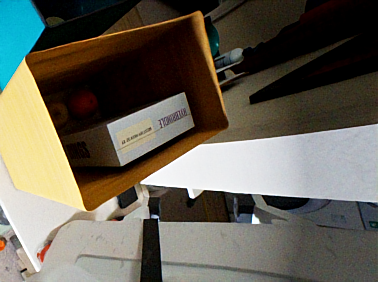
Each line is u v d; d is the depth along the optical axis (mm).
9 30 349
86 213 642
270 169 343
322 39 751
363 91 344
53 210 614
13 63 411
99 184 345
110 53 365
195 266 111
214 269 105
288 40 765
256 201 139
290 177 328
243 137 370
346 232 99
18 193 585
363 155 275
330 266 89
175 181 550
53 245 171
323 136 286
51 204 612
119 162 332
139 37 320
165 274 115
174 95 367
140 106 443
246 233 112
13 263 1566
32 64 275
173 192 1928
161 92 422
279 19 1140
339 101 343
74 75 454
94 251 150
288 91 462
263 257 99
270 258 97
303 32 739
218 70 820
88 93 545
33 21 283
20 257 1294
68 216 628
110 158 349
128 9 344
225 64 875
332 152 288
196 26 312
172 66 374
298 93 446
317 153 297
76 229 178
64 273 62
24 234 598
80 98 542
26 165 410
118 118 354
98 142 360
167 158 320
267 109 439
